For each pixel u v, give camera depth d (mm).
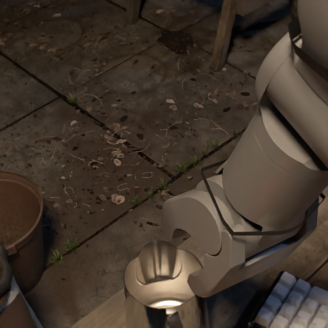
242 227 437
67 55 2540
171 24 2663
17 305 1225
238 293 754
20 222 1789
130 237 1840
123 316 740
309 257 786
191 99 2289
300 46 334
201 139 2131
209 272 476
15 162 2098
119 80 2395
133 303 630
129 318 661
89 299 1690
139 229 1861
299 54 318
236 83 2344
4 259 1199
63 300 1691
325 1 279
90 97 2330
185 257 676
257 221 428
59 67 2481
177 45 2538
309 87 332
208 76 2383
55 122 2236
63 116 2258
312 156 370
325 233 812
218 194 455
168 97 2304
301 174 375
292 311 696
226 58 2464
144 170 2039
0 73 2478
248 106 2244
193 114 2227
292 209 412
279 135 373
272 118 378
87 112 2264
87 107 2288
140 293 723
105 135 2164
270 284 761
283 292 715
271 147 374
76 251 1812
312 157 370
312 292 713
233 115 2212
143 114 2242
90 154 2104
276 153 373
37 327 1333
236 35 2581
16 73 2470
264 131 375
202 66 2432
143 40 2588
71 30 2677
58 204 1949
